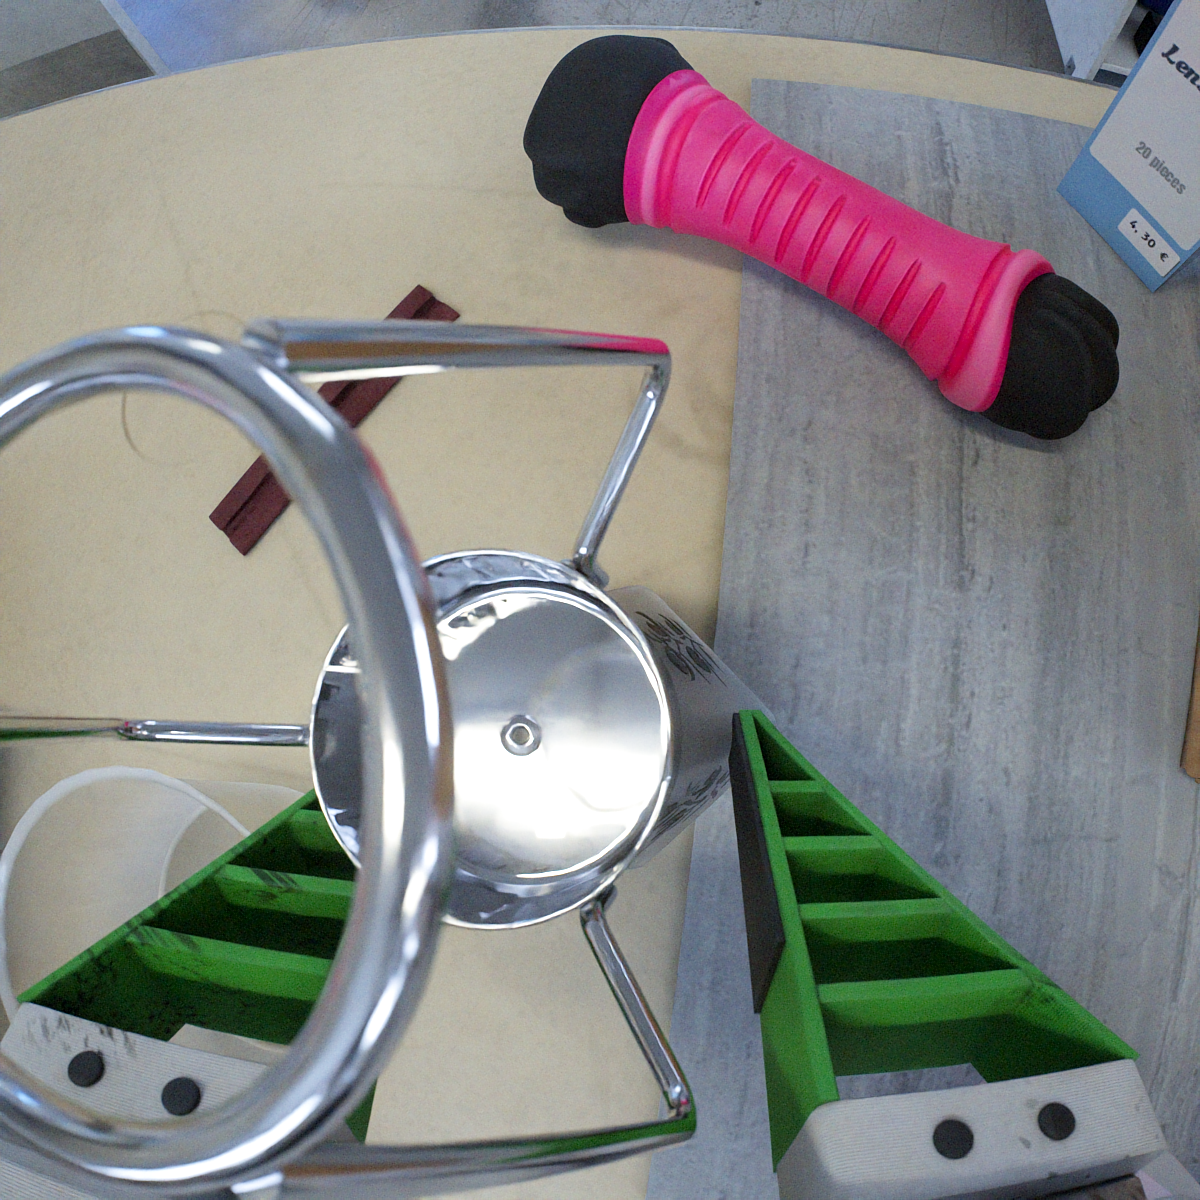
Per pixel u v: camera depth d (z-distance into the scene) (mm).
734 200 181
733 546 200
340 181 241
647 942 185
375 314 228
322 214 238
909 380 204
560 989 184
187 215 246
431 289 227
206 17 1526
